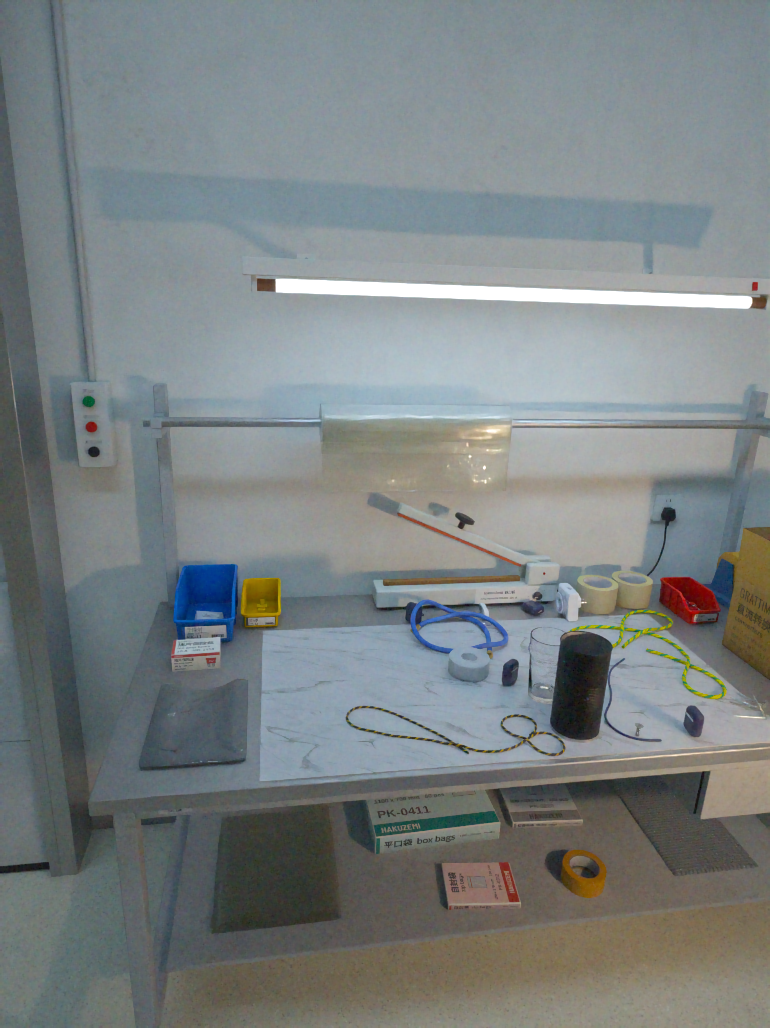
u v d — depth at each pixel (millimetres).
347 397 1834
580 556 2100
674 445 2032
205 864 1768
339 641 1706
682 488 2082
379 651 1664
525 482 1994
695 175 1796
